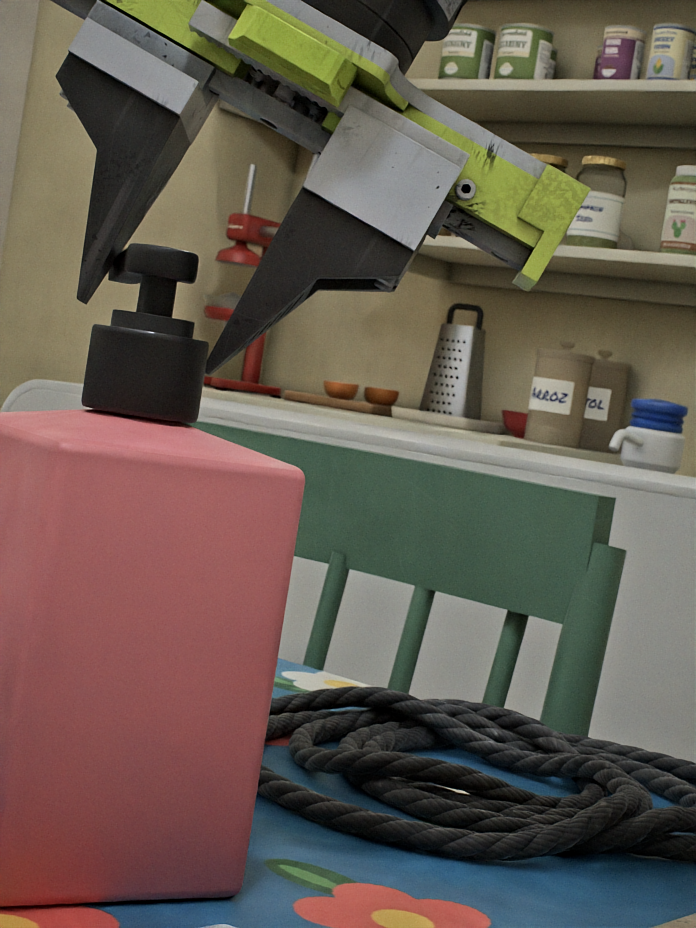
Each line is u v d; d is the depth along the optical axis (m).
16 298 3.094
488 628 1.410
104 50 0.457
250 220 3.342
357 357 3.525
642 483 1.365
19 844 0.419
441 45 3.437
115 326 0.450
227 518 0.440
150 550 0.429
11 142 3.008
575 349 3.187
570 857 0.559
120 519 0.423
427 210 0.457
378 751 0.594
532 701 1.396
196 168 3.422
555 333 3.218
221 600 0.442
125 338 0.447
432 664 1.427
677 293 3.035
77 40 0.457
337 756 0.601
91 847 0.430
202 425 1.083
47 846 0.424
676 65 2.821
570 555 0.908
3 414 0.470
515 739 0.696
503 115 3.229
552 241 0.467
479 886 0.508
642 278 3.051
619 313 3.131
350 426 1.609
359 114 0.458
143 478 0.425
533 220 0.467
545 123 3.241
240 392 3.412
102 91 0.459
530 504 0.929
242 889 0.469
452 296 3.379
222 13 0.460
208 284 3.503
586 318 3.176
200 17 0.459
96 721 0.427
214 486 0.437
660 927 0.467
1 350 3.084
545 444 2.865
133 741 0.433
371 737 0.669
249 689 0.450
